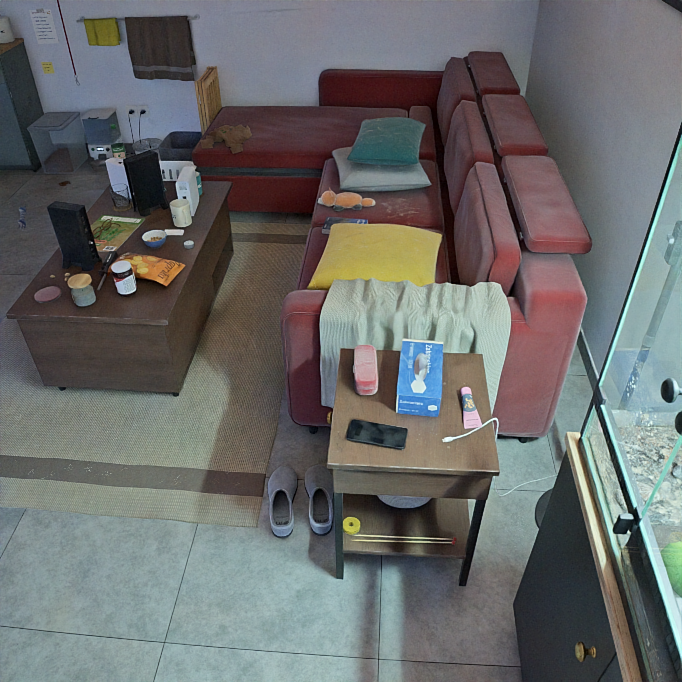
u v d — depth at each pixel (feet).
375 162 9.259
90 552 6.453
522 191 7.118
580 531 3.940
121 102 13.820
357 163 9.534
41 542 6.542
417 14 12.258
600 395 3.787
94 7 12.564
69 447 7.548
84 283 7.136
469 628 5.802
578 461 4.080
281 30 12.636
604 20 8.203
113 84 13.571
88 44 13.049
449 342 6.233
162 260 7.819
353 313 6.226
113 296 7.477
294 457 7.436
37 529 6.667
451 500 6.279
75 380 7.984
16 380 8.483
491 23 12.254
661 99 6.411
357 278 6.655
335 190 9.694
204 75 12.576
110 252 8.123
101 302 7.385
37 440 7.636
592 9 8.710
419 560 6.366
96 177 13.538
